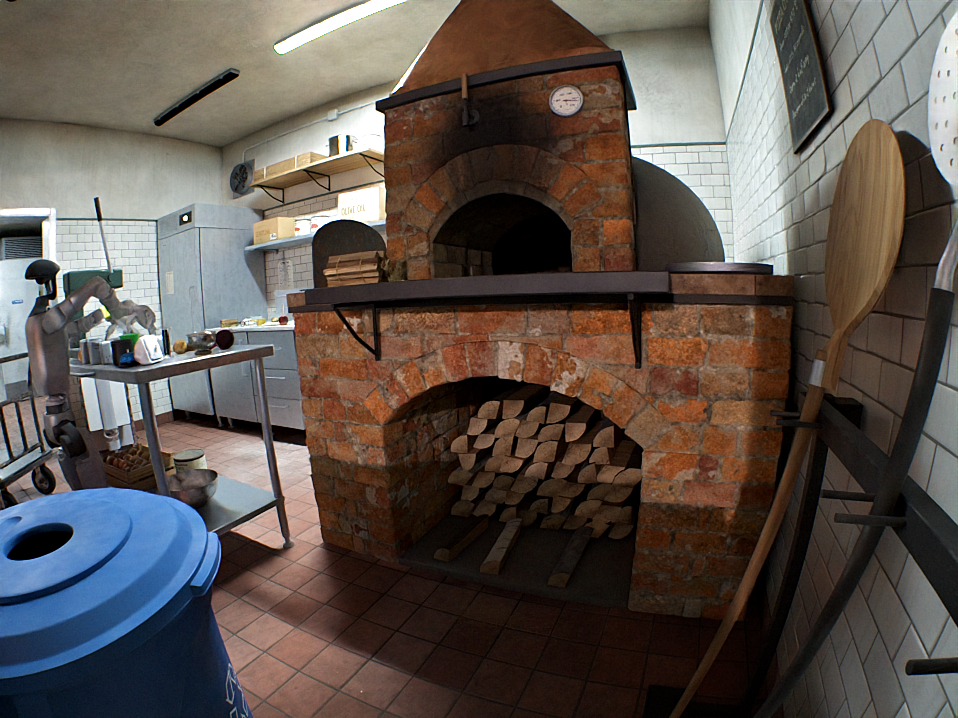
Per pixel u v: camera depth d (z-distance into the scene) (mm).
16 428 3607
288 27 2280
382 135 3441
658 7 2182
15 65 1556
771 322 1076
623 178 1201
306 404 1794
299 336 1752
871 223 488
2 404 1752
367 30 2481
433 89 1360
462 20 1318
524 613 1427
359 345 1630
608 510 1775
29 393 2038
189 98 2878
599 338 1284
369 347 1527
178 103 2941
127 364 1298
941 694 254
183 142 3807
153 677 410
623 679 1080
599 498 1815
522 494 1945
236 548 1820
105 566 463
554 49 1201
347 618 1406
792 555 762
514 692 1075
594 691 1051
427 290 1181
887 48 400
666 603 1323
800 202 1046
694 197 1632
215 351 1621
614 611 1392
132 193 3392
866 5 410
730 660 1071
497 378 2404
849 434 500
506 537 1754
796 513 1039
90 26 1586
